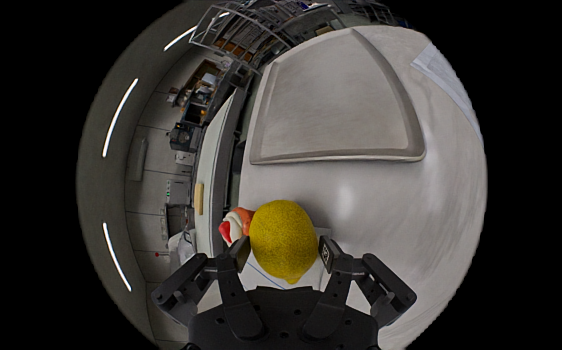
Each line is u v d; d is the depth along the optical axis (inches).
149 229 49.93
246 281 8.92
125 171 33.30
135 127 34.68
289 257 3.21
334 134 5.04
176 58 34.89
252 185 9.28
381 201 3.46
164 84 43.61
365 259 2.26
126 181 34.61
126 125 20.97
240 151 38.07
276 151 7.70
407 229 2.48
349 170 4.51
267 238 3.49
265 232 3.60
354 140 4.36
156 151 56.48
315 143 5.74
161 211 56.67
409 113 2.23
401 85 1.99
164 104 52.10
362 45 2.93
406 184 2.77
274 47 30.57
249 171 9.84
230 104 15.36
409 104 2.03
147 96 32.29
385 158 2.98
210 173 15.66
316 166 5.65
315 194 5.53
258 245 3.61
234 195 84.34
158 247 53.35
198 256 2.36
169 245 21.04
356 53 3.53
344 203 4.52
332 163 5.08
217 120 19.02
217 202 15.14
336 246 3.51
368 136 3.91
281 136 7.53
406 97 2.04
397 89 2.40
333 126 5.08
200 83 69.42
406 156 2.41
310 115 6.07
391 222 3.04
